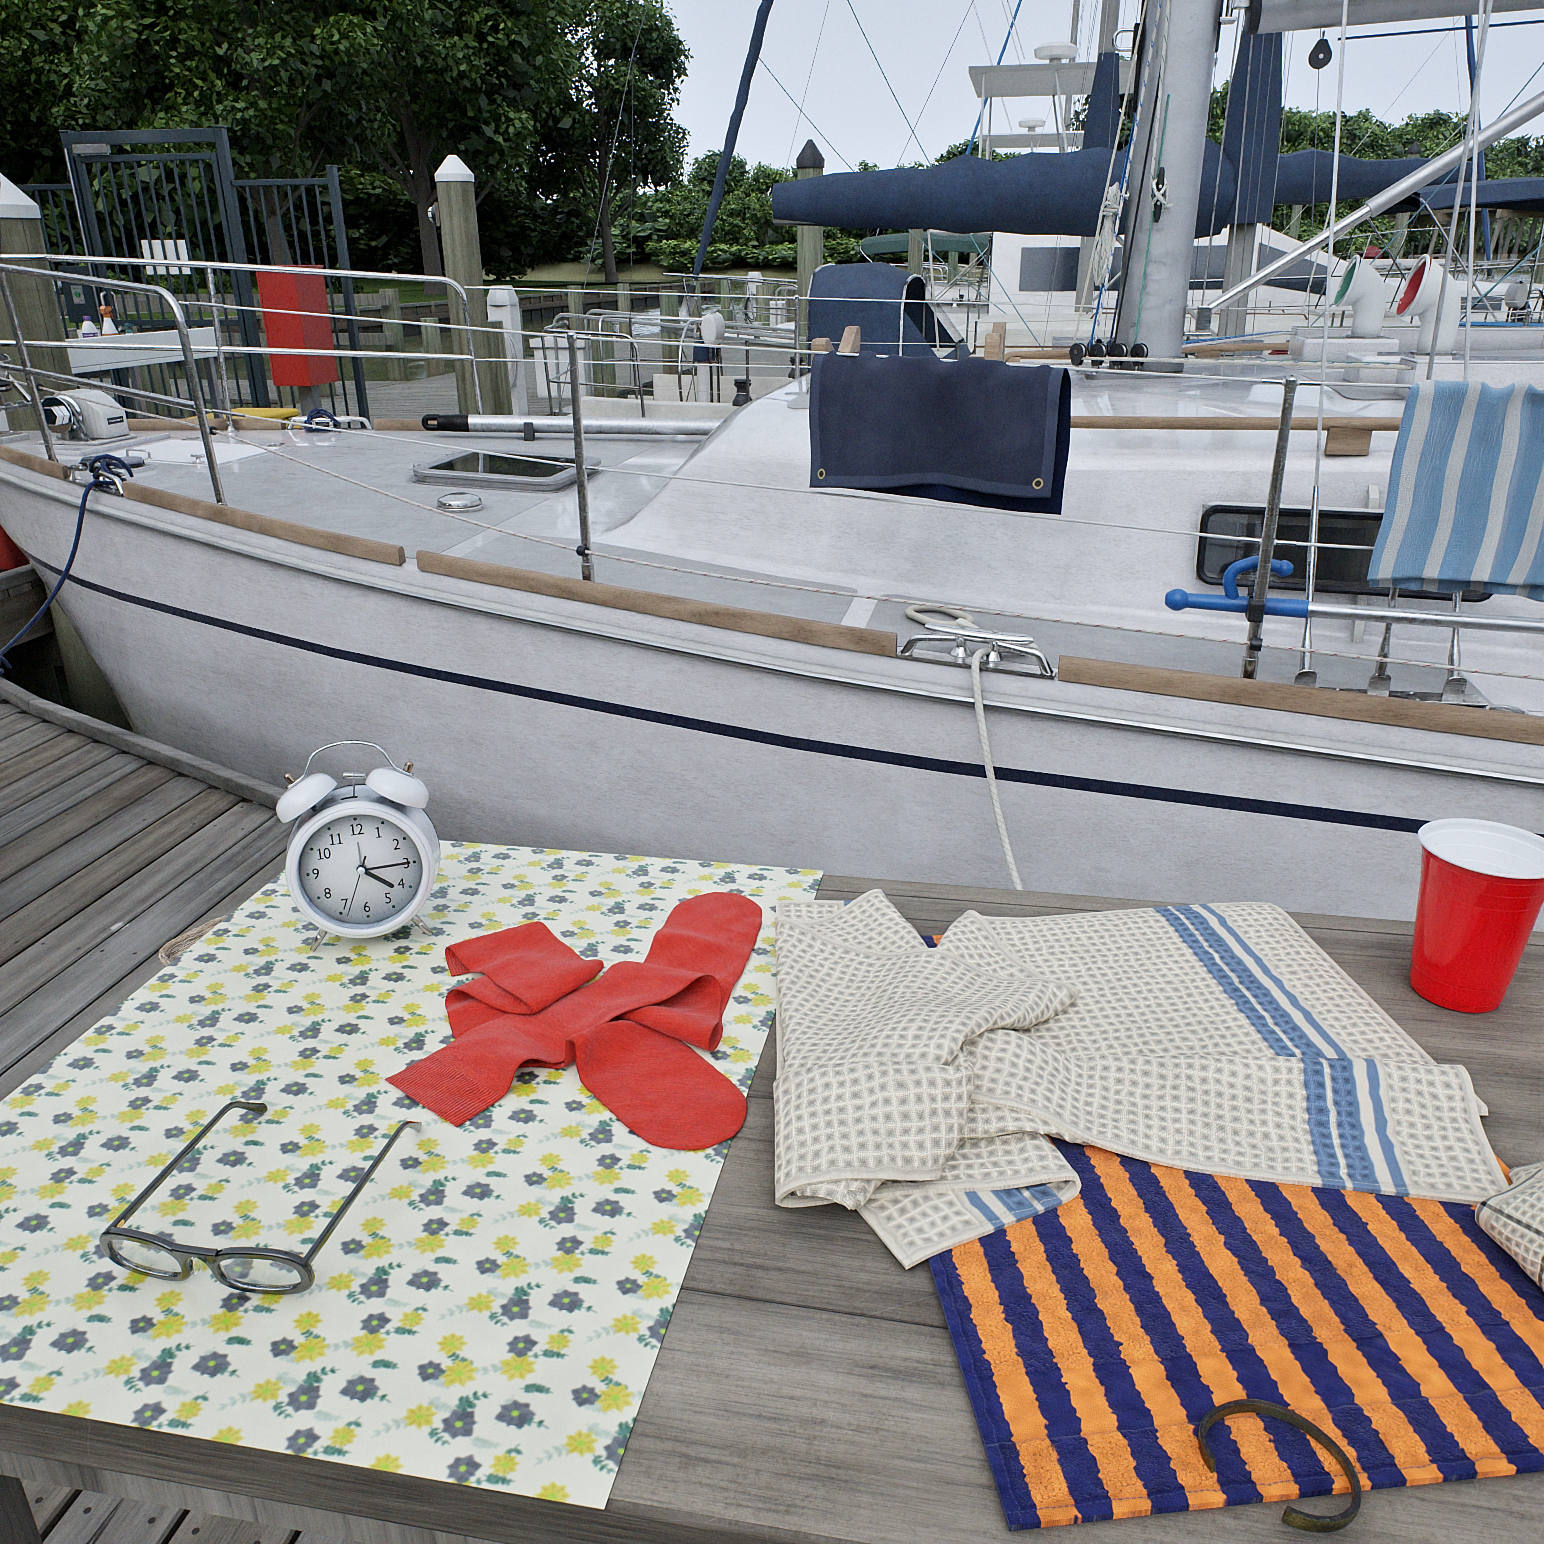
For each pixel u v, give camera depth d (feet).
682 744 9.818
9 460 14.339
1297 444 9.459
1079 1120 2.499
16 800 11.255
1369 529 9.152
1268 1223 2.285
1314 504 8.058
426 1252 2.249
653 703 9.807
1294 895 8.319
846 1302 2.137
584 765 10.440
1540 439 7.151
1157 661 8.730
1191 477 9.516
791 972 3.015
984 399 8.100
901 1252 2.221
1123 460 9.660
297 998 3.028
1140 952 3.157
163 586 12.930
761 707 9.316
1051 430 7.969
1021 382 7.965
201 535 12.081
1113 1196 2.353
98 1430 1.950
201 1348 2.054
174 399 12.008
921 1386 1.976
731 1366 2.015
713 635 9.319
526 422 17.284
